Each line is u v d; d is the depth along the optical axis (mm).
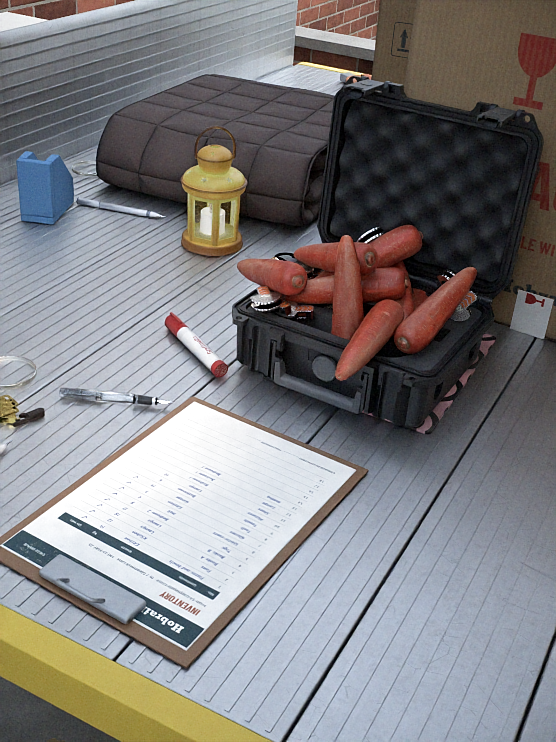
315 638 793
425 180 1168
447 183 1154
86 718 760
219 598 817
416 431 1063
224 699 734
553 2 1080
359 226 1240
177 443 1004
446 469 1006
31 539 864
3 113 1561
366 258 1063
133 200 1587
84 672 746
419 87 1207
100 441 1005
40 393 1077
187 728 708
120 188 1629
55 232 1456
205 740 700
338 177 1236
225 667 761
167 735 714
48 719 1734
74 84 1699
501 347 1238
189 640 775
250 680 750
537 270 1229
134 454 983
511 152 1103
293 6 2355
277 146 1515
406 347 1041
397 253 1144
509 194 1124
